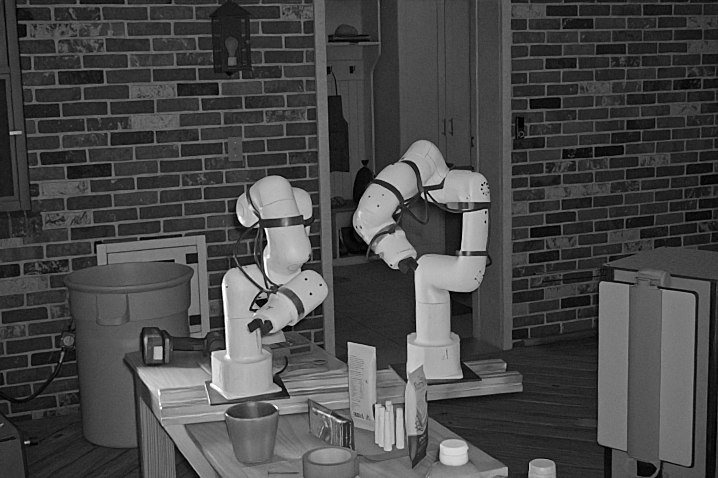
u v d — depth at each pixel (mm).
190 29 4932
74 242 4858
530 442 4431
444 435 2242
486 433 4550
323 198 5279
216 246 5126
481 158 5857
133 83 4866
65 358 4910
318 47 5161
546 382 5240
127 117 4873
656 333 3410
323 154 5247
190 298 4614
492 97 5693
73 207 4831
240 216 2286
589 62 5830
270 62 5107
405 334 6220
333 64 8504
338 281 7764
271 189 2200
